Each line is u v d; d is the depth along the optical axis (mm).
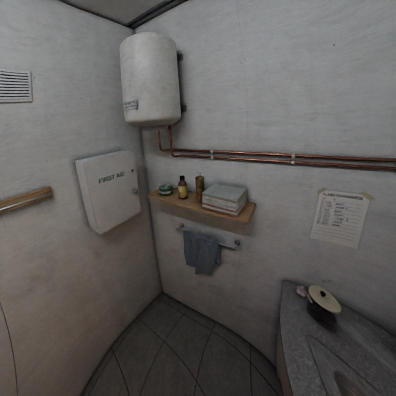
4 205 634
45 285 777
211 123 1003
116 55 1129
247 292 1044
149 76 822
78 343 929
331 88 593
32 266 731
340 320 645
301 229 775
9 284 653
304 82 659
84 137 999
